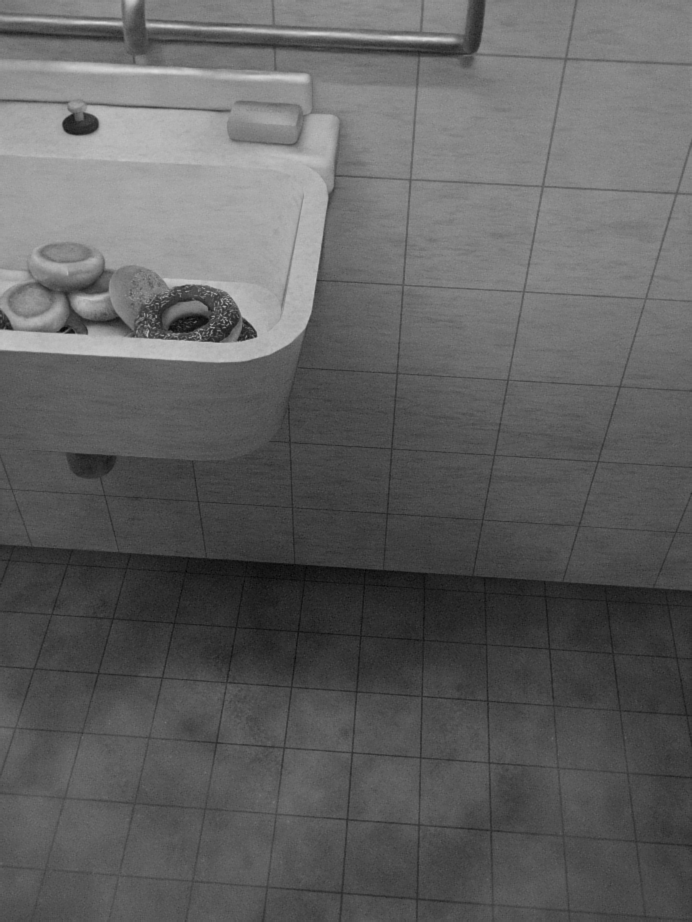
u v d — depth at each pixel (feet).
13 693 5.050
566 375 4.443
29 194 3.457
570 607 5.446
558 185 3.755
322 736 4.918
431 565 5.531
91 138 3.450
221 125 3.520
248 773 4.784
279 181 3.353
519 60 3.416
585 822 4.648
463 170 3.737
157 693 5.062
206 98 3.536
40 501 5.363
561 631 5.342
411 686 5.109
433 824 4.631
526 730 4.955
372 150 3.704
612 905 4.401
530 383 4.493
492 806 4.693
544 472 4.915
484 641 5.294
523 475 4.941
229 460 5.015
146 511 5.361
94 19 3.345
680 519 5.099
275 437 4.869
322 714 4.997
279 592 5.484
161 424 2.980
